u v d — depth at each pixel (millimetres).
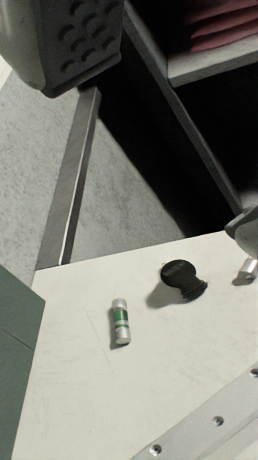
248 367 410
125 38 1197
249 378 397
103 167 929
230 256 505
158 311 488
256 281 470
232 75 1262
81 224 768
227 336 438
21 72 85
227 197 1127
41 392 469
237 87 1288
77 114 880
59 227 652
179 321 469
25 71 84
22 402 461
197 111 1072
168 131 1403
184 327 462
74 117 876
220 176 1079
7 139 660
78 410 440
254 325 436
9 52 83
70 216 663
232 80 1273
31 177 682
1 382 446
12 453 428
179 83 909
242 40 900
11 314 491
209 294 480
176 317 474
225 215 1657
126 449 397
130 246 914
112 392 440
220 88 1292
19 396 460
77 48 80
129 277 537
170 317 477
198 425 385
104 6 77
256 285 467
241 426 348
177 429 389
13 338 481
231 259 502
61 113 844
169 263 482
